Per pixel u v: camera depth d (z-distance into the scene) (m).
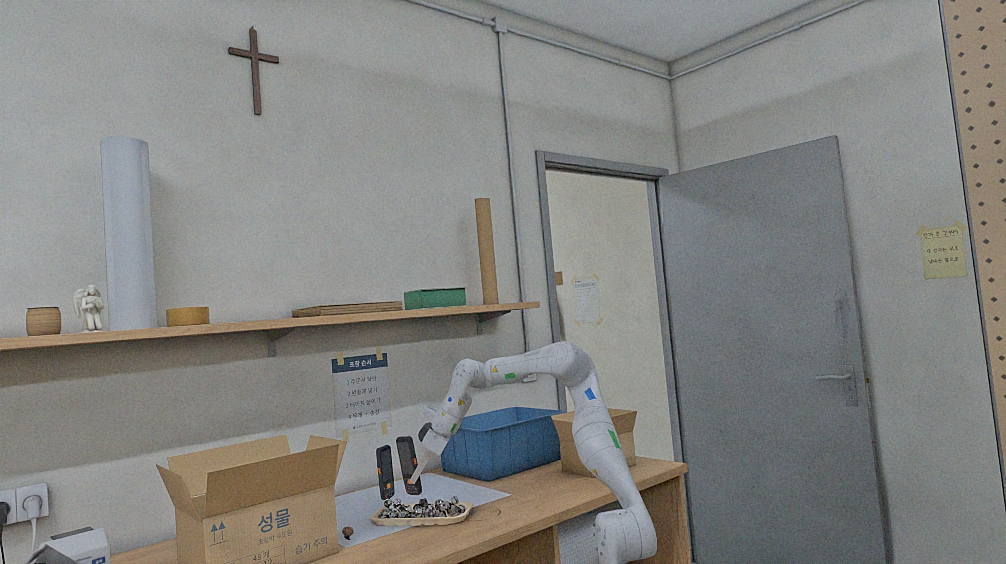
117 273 1.584
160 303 1.783
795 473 2.911
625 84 3.295
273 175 2.032
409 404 2.269
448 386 2.385
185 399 1.799
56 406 1.605
